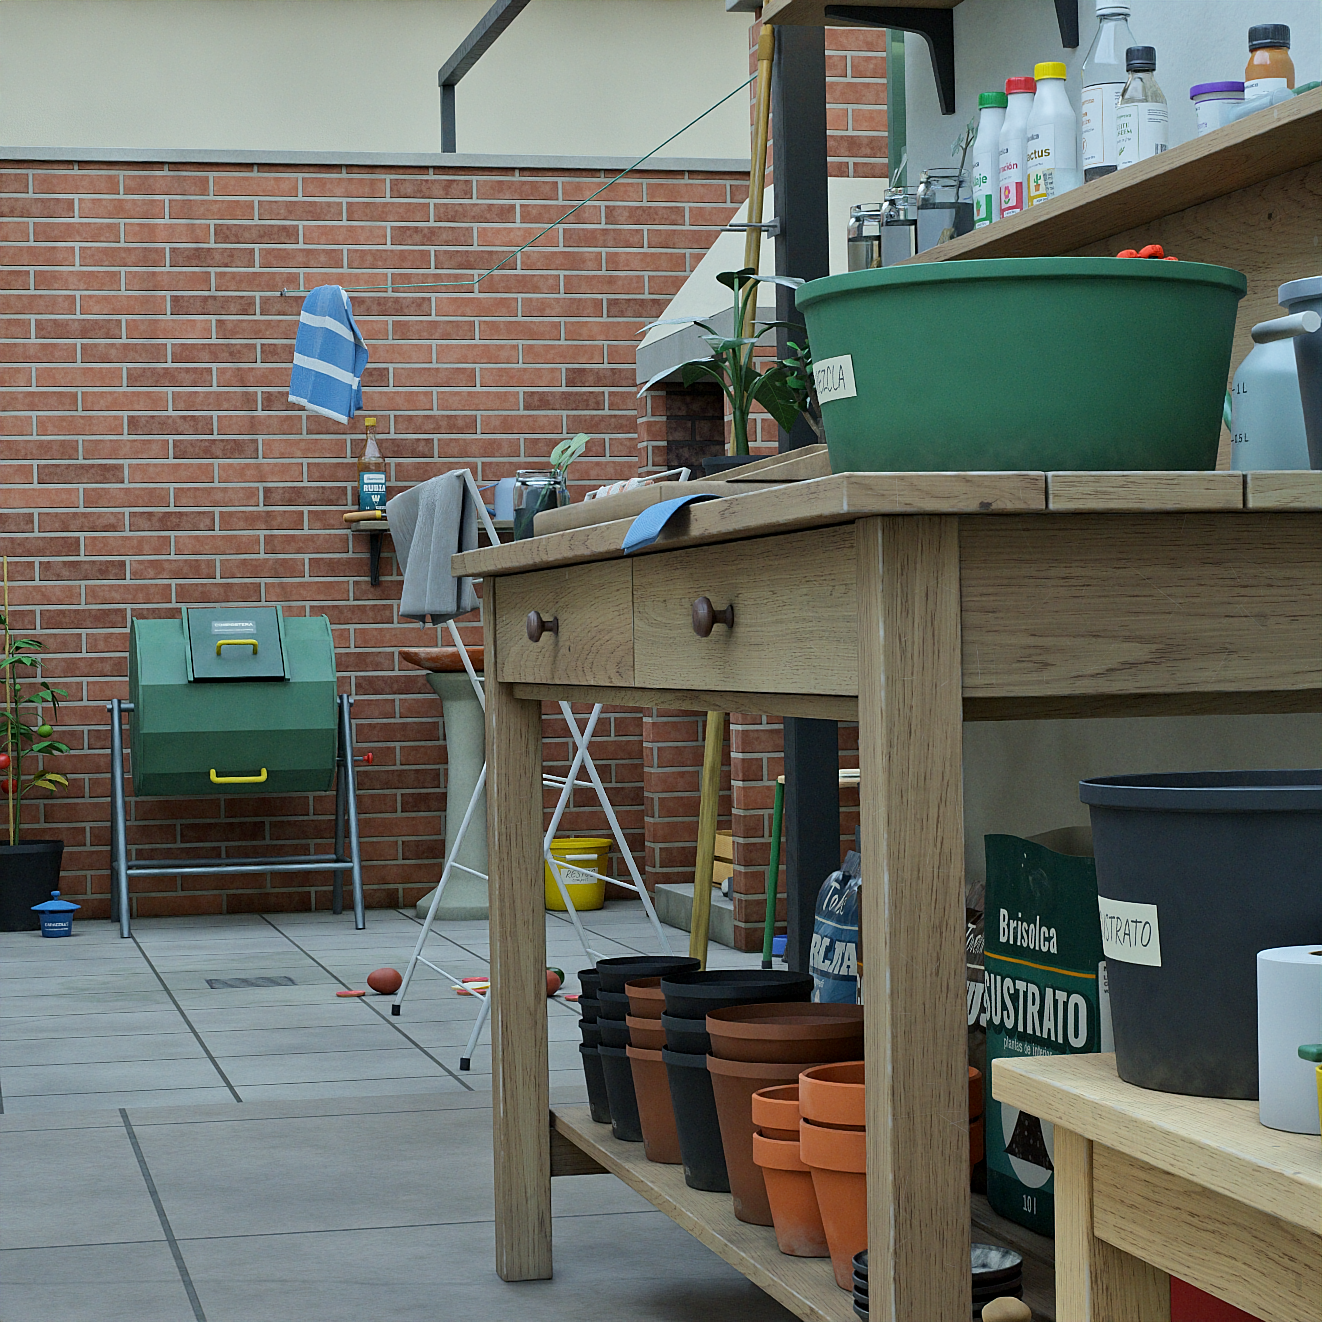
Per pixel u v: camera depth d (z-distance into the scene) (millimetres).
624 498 2822
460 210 9050
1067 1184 2013
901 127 5244
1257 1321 2300
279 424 8927
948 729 2138
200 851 8875
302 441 8943
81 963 7566
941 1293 2137
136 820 8832
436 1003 6580
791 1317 3440
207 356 8879
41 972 7365
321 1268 3761
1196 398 2207
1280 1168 1609
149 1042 5996
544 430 9109
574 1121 3616
